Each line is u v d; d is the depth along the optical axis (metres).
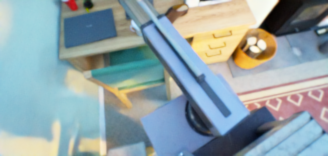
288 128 0.394
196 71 0.459
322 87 1.683
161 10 1.178
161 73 1.013
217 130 0.433
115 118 1.623
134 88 1.282
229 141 0.549
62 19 1.169
